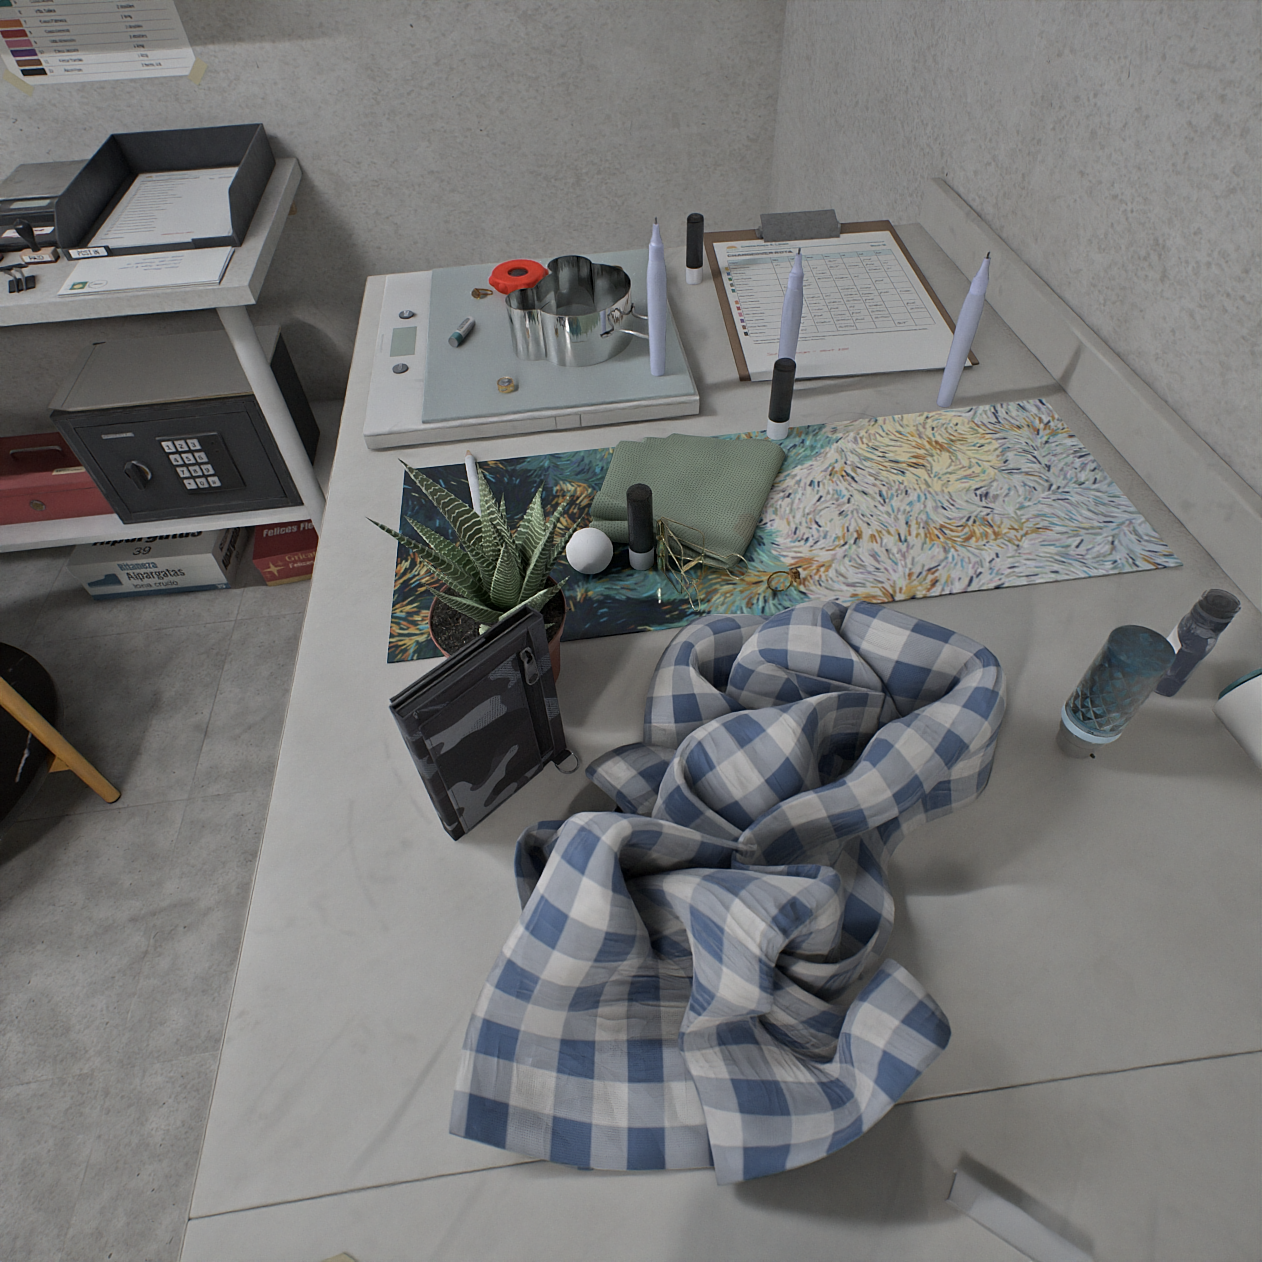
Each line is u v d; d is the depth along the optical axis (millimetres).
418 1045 399
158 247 1249
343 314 1722
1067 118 723
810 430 715
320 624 587
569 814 478
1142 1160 358
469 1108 356
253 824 1484
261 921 443
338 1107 383
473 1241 348
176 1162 1143
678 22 1417
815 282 888
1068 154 727
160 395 1429
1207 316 596
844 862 435
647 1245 345
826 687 465
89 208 1306
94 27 1326
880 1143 365
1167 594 574
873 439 703
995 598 578
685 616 575
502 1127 357
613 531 606
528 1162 366
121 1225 1099
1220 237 577
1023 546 609
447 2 1356
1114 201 676
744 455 673
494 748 445
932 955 418
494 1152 368
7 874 1440
